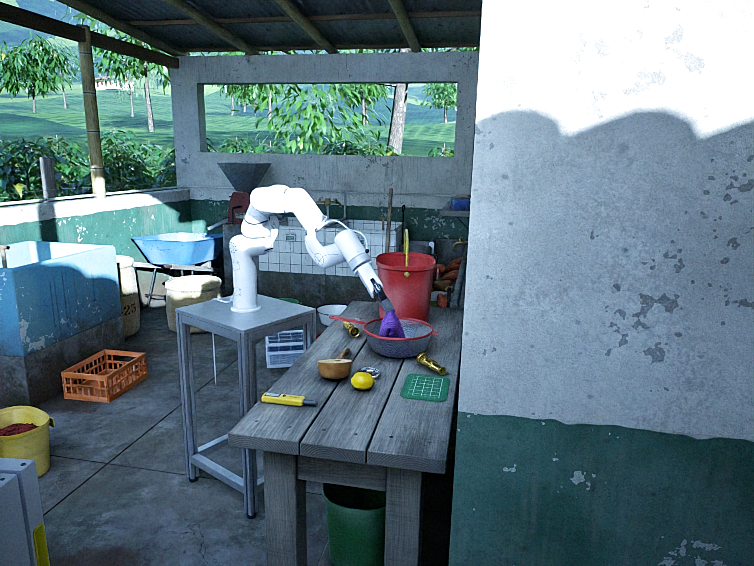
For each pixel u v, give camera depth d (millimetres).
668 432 1051
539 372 1075
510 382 1092
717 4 877
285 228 5042
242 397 2093
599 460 1092
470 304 1072
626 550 1124
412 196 5474
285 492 1430
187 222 5945
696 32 892
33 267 3056
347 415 1442
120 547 2041
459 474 1162
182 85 5694
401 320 2177
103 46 4540
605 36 920
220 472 2290
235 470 2549
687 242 967
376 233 4878
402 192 5485
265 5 4437
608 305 1019
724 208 943
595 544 1135
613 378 1049
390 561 1413
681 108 921
